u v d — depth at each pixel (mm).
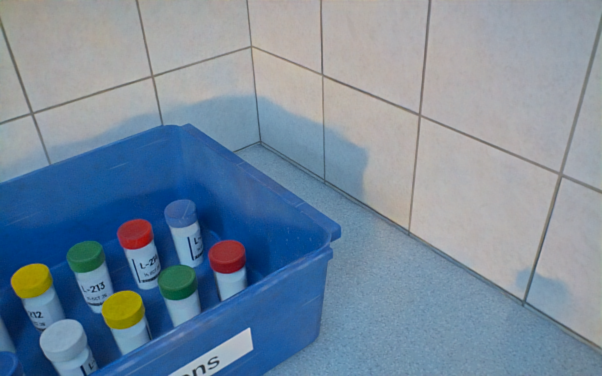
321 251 415
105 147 575
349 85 598
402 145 567
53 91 591
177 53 666
